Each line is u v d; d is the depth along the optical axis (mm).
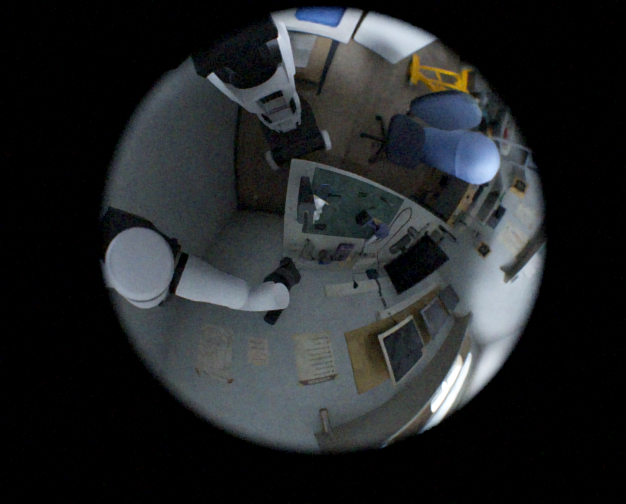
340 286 731
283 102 232
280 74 102
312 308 587
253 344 319
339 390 202
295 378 237
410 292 823
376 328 518
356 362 335
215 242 697
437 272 1204
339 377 267
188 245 400
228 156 661
